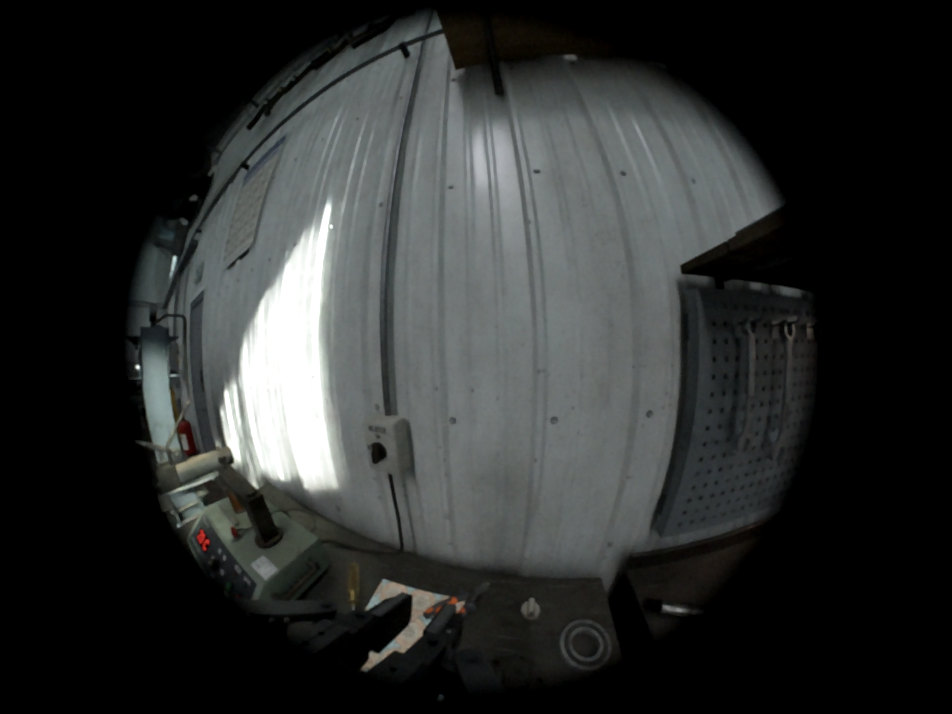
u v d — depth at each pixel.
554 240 0.401
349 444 0.553
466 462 0.464
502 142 0.414
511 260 0.425
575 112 0.357
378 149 0.486
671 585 0.223
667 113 0.281
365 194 0.518
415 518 0.509
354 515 0.575
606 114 0.335
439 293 0.451
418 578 0.384
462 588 0.361
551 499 0.417
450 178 0.451
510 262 0.426
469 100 0.426
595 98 0.335
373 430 0.430
